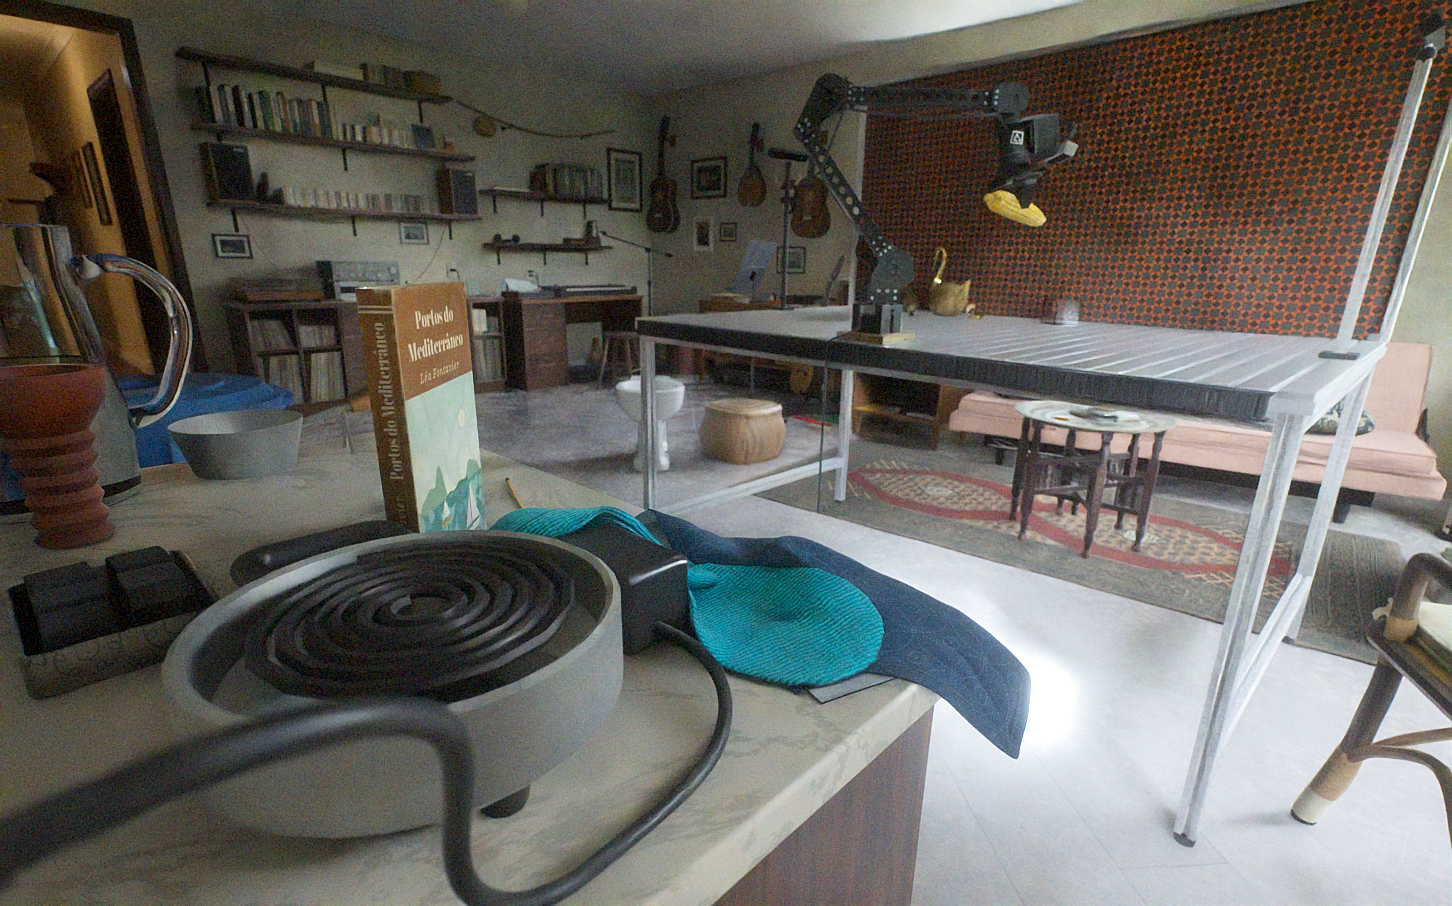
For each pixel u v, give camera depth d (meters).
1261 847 1.330
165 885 0.228
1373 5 1.713
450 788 0.139
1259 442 2.966
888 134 2.669
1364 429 2.826
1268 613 2.208
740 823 0.255
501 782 0.240
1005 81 2.333
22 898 0.224
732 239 6.241
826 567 0.429
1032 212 1.567
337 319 4.649
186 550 0.480
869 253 2.831
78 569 0.383
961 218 2.531
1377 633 1.193
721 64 5.478
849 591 0.385
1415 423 3.062
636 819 0.256
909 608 0.390
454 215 5.248
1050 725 1.664
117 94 4.692
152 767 0.083
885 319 1.611
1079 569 2.502
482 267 5.761
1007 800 1.430
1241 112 1.920
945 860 1.284
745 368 6.058
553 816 0.257
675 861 0.238
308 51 4.599
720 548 0.450
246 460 0.627
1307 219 1.866
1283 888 1.245
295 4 4.347
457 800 0.143
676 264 6.794
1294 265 1.902
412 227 5.289
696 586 0.413
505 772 0.240
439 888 0.227
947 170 2.533
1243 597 1.184
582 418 4.738
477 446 0.505
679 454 3.909
